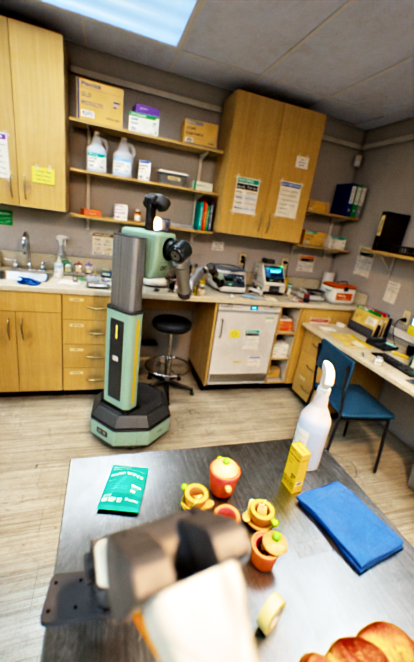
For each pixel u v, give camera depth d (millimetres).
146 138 2482
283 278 3084
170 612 206
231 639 207
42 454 2010
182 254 1843
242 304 2750
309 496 790
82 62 2359
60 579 555
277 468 895
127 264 1828
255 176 2683
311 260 3497
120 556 243
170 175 2602
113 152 2609
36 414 2362
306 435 872
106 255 2868
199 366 3076
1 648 1155
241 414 2740
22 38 1986
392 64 1980
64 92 2155
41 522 1599
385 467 2353
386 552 681
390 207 2879
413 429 2609
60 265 2488
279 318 2923
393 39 1743
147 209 1899
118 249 1841
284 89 2551
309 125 2667
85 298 2347
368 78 2173
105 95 2268
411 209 2681
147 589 208
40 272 2609
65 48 2173
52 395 2611
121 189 2719
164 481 797
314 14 1635
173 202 2878
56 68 2077
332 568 650
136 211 2644
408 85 2207
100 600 512
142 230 1886
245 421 2652
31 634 1201
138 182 2566
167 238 1891
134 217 2826
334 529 712
